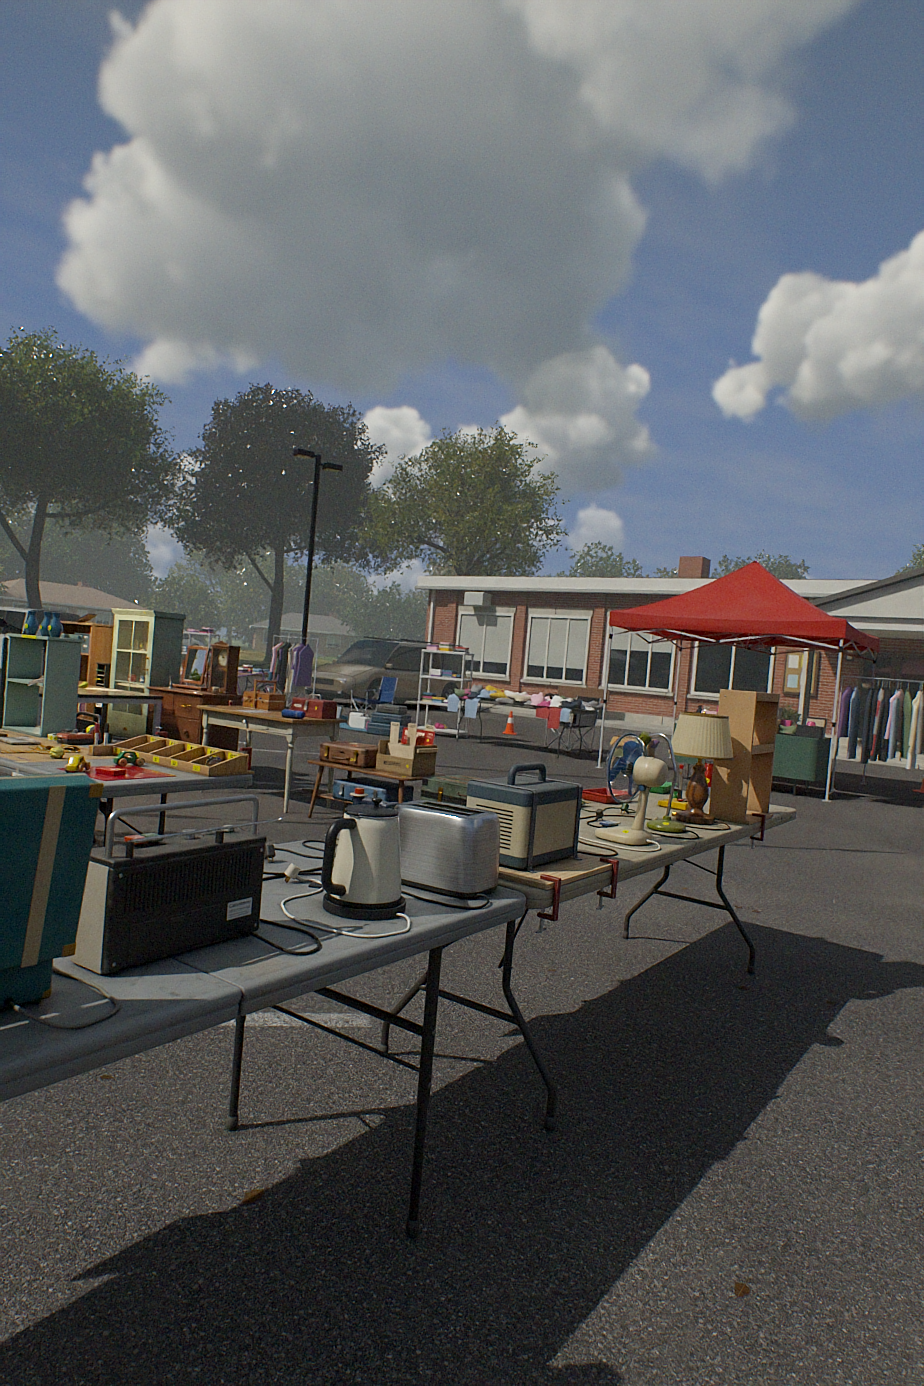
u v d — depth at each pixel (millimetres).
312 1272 1804
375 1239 1923
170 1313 1662
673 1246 1985
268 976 1455
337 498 46649
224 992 1374
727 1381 1612
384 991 3359
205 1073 2601
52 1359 1535
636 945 4207
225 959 1517
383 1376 1558
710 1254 1967
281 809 7003
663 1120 2551
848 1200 2224
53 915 1205
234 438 43717
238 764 3693
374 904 1822
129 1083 2506
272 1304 1707
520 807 2297
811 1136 2530
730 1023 3330
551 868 2366
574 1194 2151
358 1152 2255
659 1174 2270
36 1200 1958
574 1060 2898
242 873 1618
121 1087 2480
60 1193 1990
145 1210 1956
